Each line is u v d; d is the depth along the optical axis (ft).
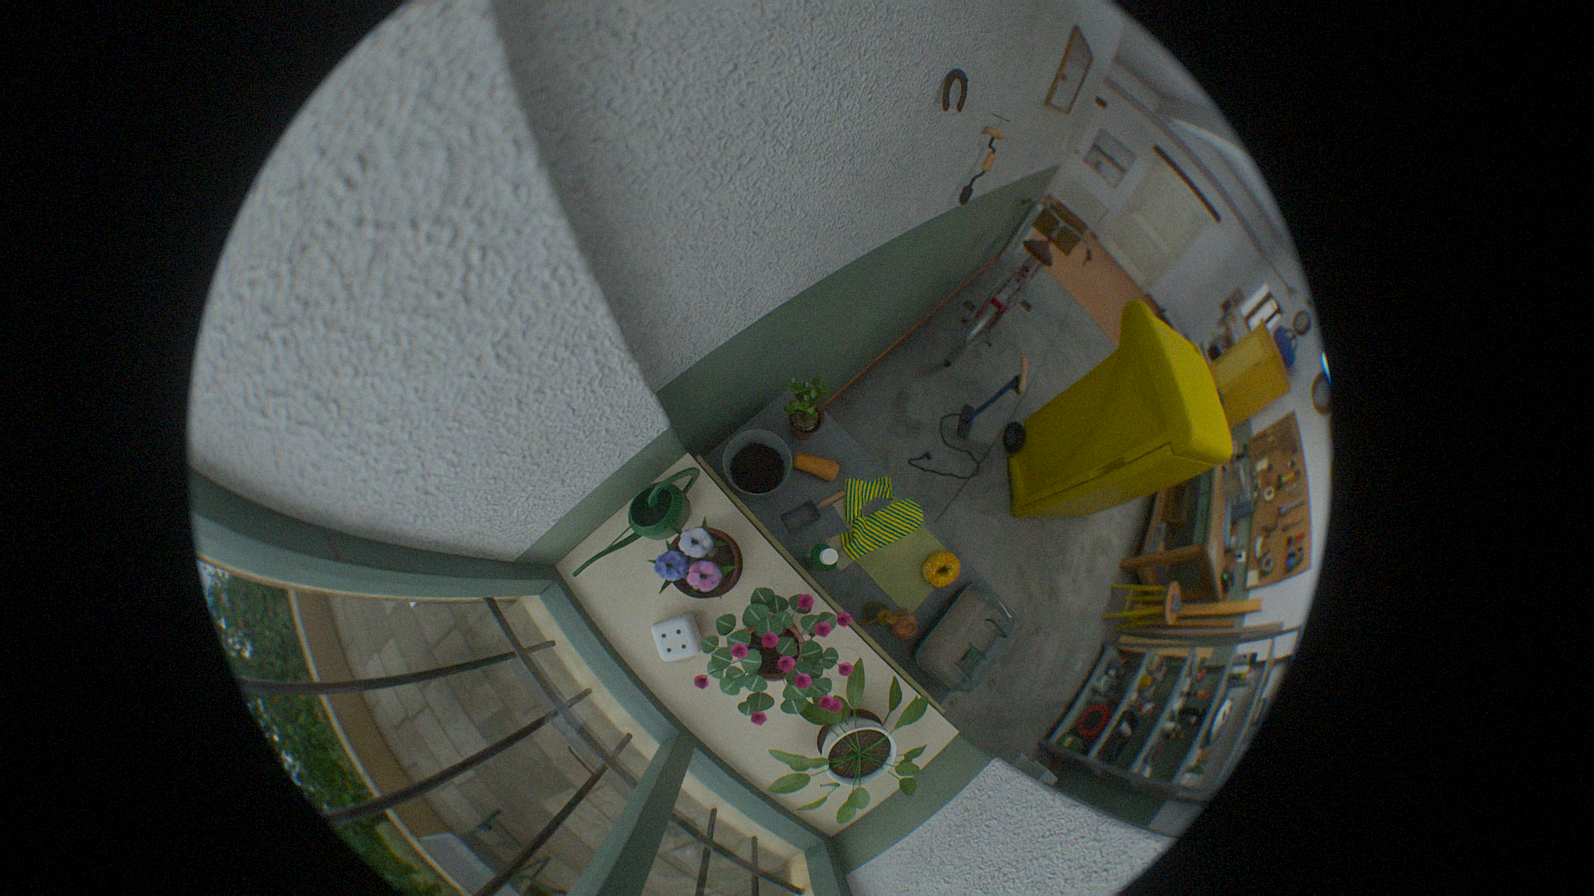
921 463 6.196
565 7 0.256
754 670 1.727
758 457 3.261
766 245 1.842
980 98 1.542
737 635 1.781
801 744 1.981
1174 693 1.821
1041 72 1.332
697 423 3.096
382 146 0.193
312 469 0.443
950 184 2.633
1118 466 3.344
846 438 3.440
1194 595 3.077
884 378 6.767
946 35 0.826
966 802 1.213
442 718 4.013
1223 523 2.717
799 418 3.266
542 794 3.748
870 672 2.174
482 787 3.490
